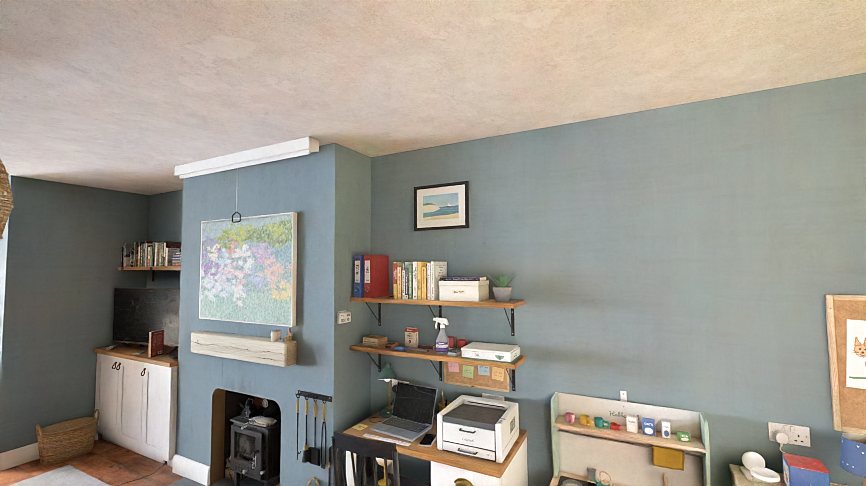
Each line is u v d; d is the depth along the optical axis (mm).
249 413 3053
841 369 1717
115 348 3965
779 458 1811
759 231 1883
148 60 1587
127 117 2181
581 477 2156
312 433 2622
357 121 2268
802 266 1804
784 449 1804
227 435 3244
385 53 1550
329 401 2558
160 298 3834
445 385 2622
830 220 1766
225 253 3082
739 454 1880
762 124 1896
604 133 2229
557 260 2318
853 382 1696
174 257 3726
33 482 3156
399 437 2251
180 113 2131
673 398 2015
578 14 1319
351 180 2789
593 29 1403
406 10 1291
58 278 3742
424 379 2699
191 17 1318
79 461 3505
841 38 1471
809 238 1797
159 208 4359
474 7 1279
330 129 2395
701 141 2010
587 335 2222
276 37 1436
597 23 1369
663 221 2073
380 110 2112
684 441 1887
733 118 1951
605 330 2180
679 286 2026
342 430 2619
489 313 2501
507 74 1727
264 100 1974
